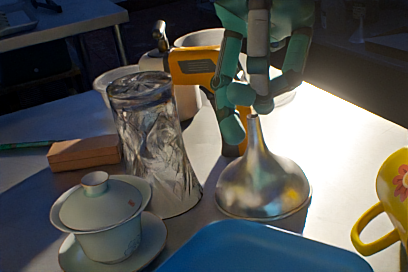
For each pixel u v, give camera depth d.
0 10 1.987
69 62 2.922
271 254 0.494
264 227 0.499
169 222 0.572
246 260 0.492
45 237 0.583
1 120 0.945
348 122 0.723
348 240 0.499
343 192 0.572
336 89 3.108
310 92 0.840
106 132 0.822
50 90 3.243
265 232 0.501
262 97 0.462
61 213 0.487
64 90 3.283
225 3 0.466
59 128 0.867
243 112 0.649
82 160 0.714
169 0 6.283
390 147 0.644
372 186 0.574
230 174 0.574
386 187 0.469
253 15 0.442
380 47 2.826
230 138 0.475
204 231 0.511
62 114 0.924
